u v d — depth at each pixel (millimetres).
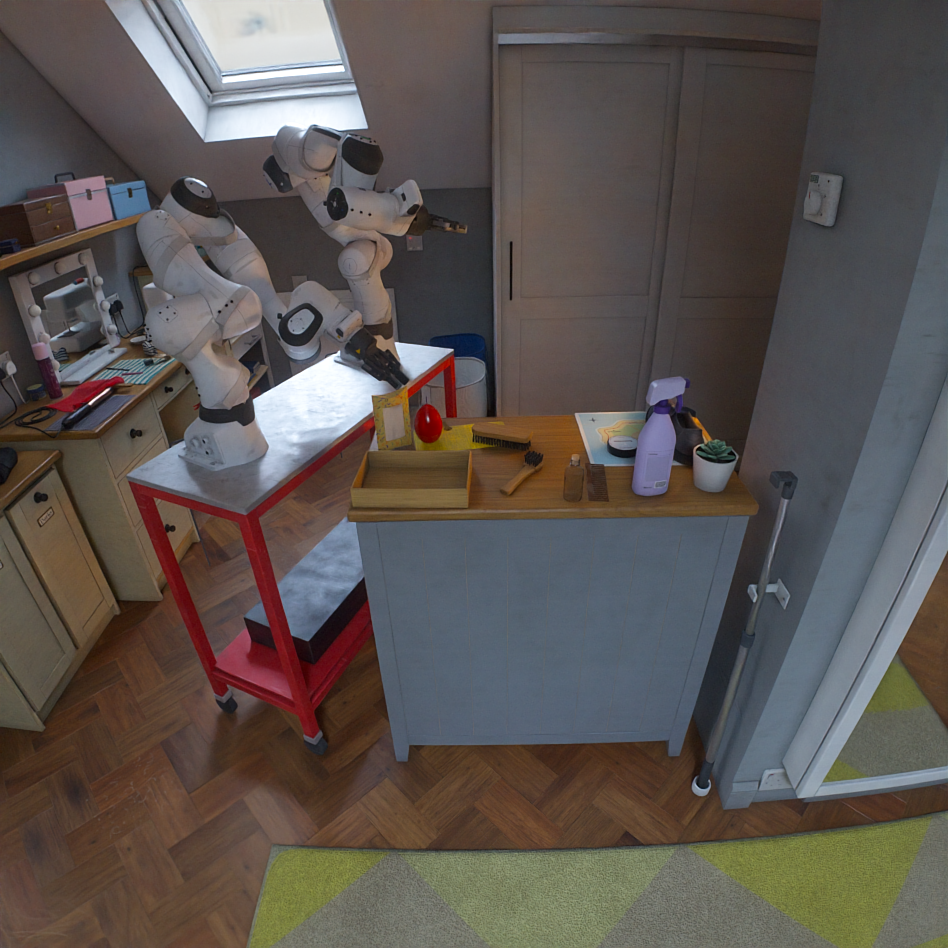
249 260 1378
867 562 1032
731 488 1206
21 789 1508
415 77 2249
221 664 1667
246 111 2584
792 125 2088
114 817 1461
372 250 1664
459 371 3103
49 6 1673
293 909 1275
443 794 1540
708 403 2715
